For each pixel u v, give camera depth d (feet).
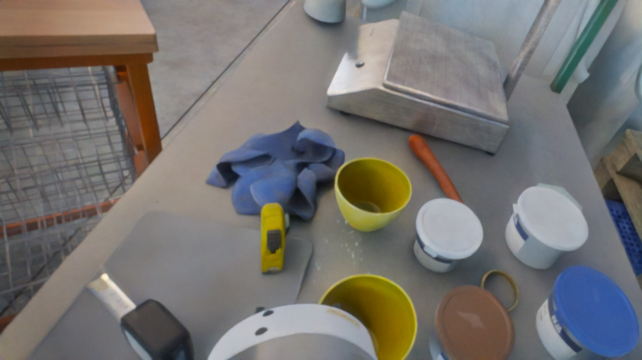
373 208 1.828
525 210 1.844
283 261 1.432
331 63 2.622
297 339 0.450
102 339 1.125
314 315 0.589
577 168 2.757
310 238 1.614
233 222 1.545
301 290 1.445
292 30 2.753
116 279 1.246
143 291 1.249
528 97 3.311
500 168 2.434
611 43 6.082
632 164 4.631
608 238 2.308
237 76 2.188
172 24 6.799
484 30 4.400
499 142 2.385
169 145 1.700
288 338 0.451
